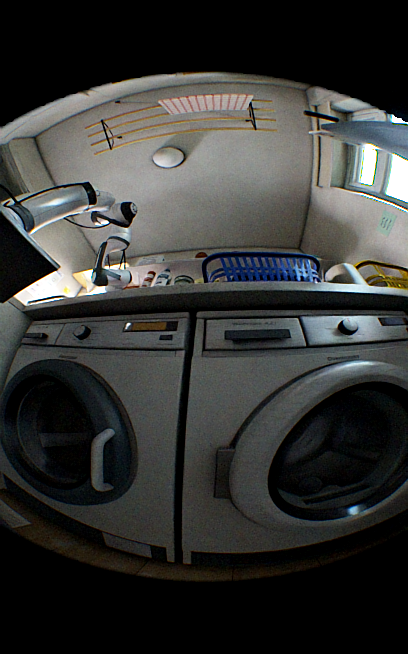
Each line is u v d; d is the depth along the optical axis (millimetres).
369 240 606
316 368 295
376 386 221
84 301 398
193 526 102
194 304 404
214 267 1097
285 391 249
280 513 96
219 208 1227
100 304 408
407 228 329
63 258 1234
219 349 342
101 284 641
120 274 683
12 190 537
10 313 390
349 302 359
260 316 384
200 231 1484
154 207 1204
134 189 992
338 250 931
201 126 394
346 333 316
